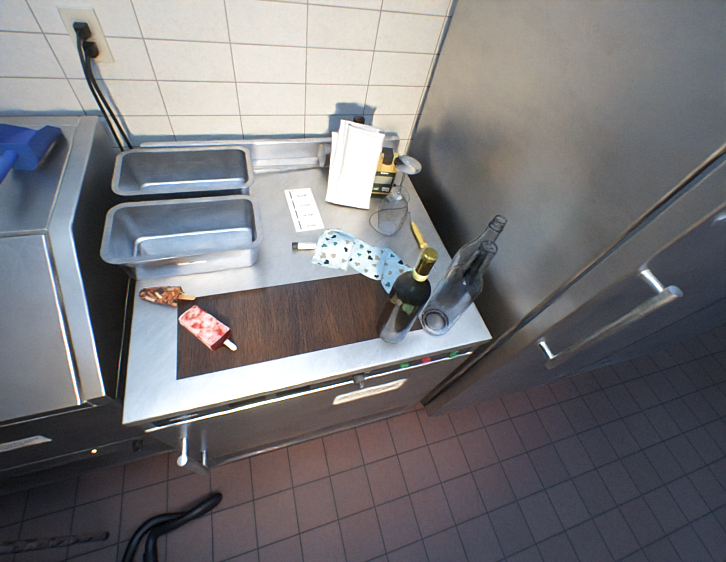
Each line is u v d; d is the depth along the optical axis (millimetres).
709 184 452
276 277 843
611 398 1794
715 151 442
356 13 907
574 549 1375
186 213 830
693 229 479
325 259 896
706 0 430
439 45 1038
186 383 669
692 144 464
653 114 502
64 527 1173
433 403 1355
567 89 627
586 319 751
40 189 712
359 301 840
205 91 960
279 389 700
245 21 854
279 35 899
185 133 1042
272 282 833
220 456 1160
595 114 584
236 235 897
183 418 700
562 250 684
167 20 810
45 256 658
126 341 853
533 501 1452
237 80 960
